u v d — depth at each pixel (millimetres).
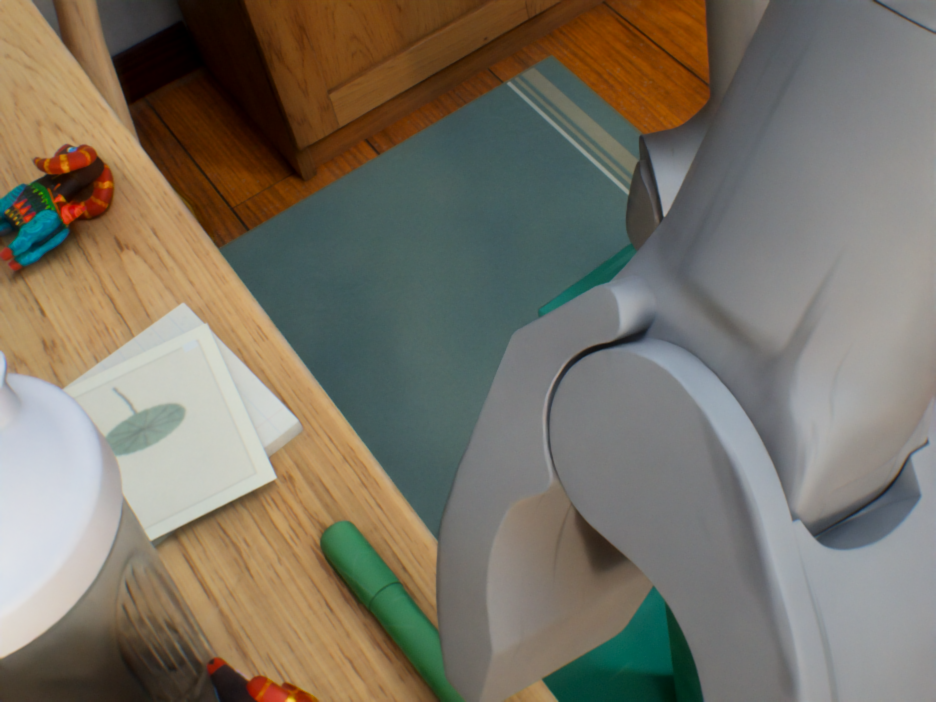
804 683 257
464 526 311
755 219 257
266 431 653
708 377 269
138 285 736
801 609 259
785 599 257
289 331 1656
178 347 691
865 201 244
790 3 252
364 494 634
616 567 350
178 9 1933
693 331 274
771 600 257
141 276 740
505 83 1878
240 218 1793
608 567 347
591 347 281
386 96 1782
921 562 293
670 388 265
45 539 415
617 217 1696
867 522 299
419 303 1654
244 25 1613
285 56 1644
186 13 1899
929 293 253
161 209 770
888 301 252
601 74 1869
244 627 600
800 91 247
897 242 246
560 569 332
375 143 1846
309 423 663
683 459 266
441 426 1538
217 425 658
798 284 255
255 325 707
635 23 1924
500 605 316
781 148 251
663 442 268
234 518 635
